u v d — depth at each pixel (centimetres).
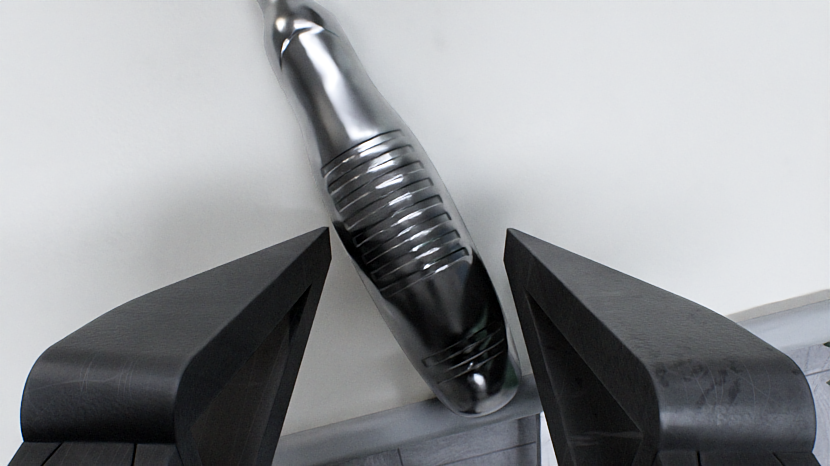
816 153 15.3
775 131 15.3
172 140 15.8
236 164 15.7
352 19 15.6
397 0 15.6
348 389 15.7
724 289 15.4
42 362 7.3
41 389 7.1
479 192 15.6
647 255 15.5
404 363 15.7
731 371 7.2
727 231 15.4
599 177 15.5
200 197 15.8
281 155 15.7
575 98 15.5
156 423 7.1
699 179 15.4
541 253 12.1
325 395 15.8
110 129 15.8
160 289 9.7
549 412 11.5
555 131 15.5
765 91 15.3
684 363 7.4
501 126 15.5
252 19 15.7
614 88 15.4
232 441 10.5
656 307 9.1
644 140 15.4
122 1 15.8
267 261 11.4
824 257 15.4
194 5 15.7
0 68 15.9
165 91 15.8
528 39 15.5
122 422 7.1
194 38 15.7
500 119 15.5
